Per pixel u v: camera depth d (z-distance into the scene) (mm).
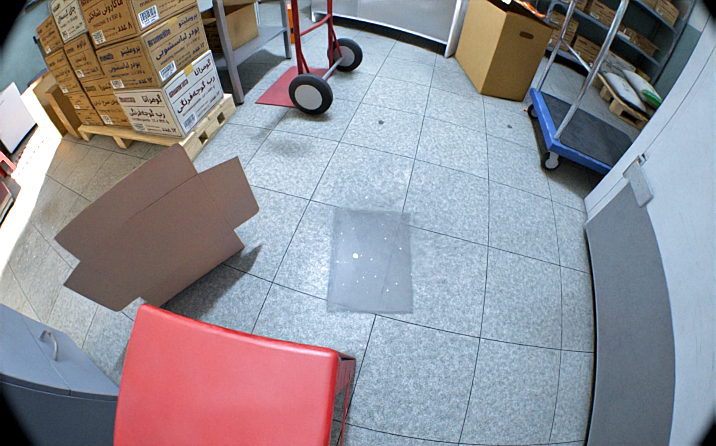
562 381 589
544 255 821
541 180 1016
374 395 589
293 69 1371
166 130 877
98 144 1050
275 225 834
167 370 213
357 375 615
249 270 748
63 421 205
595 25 1672
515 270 788
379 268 777
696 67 293
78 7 388
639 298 494
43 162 988
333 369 238
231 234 705
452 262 797
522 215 908
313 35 1705
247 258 768
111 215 386
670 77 1251
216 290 706
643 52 1336
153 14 516
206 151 1004
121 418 168
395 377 616
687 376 235
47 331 316
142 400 188
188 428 184
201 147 997
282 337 655
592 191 918
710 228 279
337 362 246
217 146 1020
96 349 537
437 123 1155
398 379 613
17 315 270
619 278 605
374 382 607
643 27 1340
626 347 481
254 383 221
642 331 442
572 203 961
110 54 562
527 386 592
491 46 1126
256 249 786
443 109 1223
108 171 938
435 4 1321
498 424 539
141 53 567
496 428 533
